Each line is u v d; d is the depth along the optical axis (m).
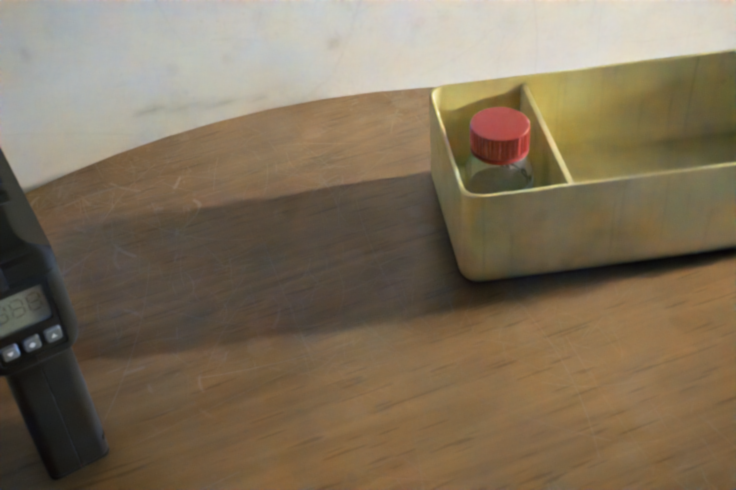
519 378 0.559
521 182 0.639
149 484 0.522
